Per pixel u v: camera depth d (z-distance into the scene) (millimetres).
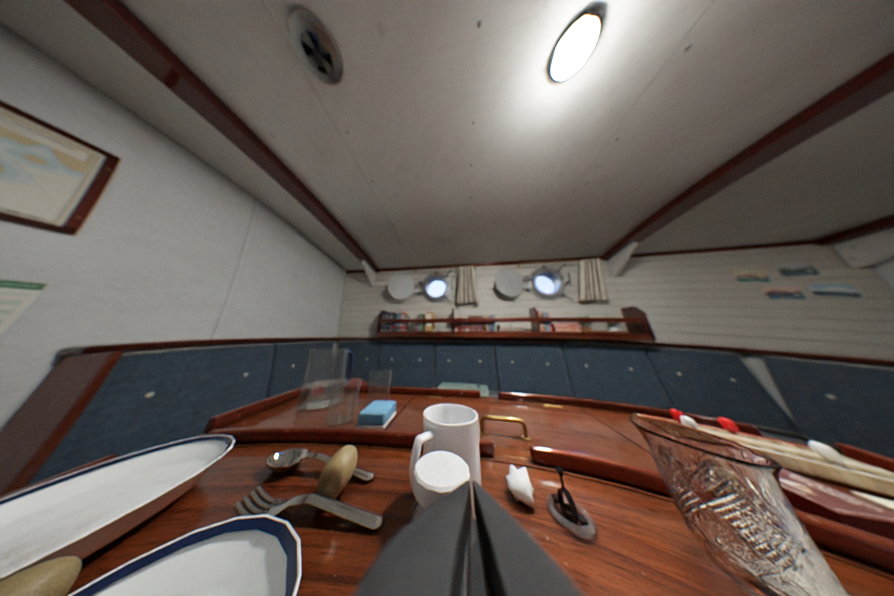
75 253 927
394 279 2233
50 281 892
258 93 937
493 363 1865
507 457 356
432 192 1376
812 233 1805
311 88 899
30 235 876
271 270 1570
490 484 295
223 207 1318
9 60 916
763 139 1142
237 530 214
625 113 982
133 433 966
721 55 871
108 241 980
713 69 900
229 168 1290
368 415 461
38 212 884
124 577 202
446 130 1015
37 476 839
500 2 706
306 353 1771
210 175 1281
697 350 1702
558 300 2007
